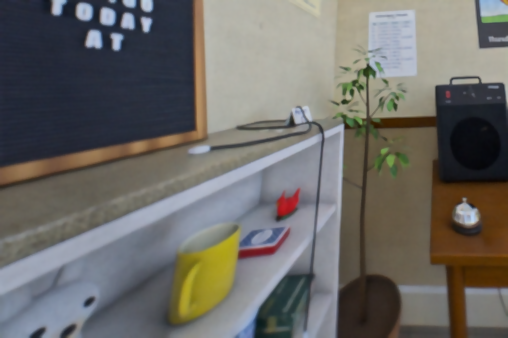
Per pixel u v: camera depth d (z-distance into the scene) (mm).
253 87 671
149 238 398
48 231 163
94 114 314
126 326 312
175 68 429
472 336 896
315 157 658
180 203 247
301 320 515
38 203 198
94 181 245
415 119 1131
